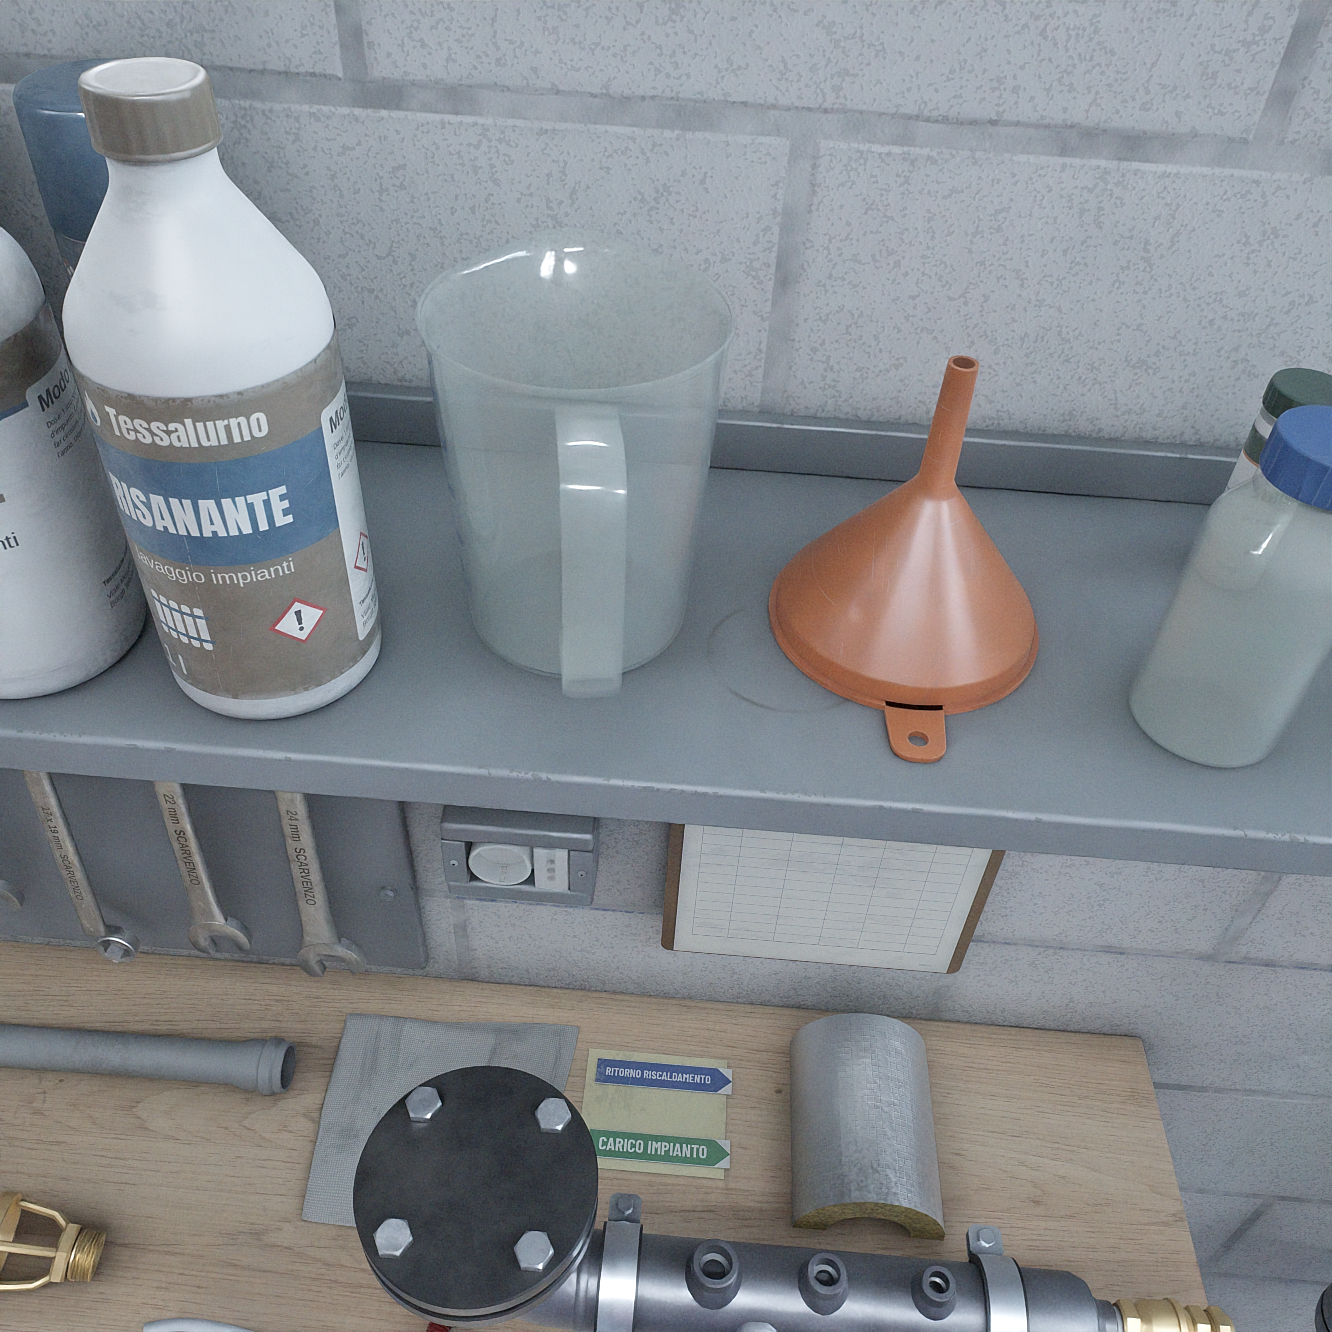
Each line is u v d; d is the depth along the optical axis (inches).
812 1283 28.98
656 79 20.34
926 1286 29.04
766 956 35.85
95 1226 33.80
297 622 17.87
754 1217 34.78
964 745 19.45
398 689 19.83
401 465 24.65
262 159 21.74
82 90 13.66
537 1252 25.44
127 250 14.45
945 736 19.44
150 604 18.16
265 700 18.67
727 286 22.79
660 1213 34.75
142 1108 36.38
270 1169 35.19
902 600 19.63
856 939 34.93
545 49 20.14
